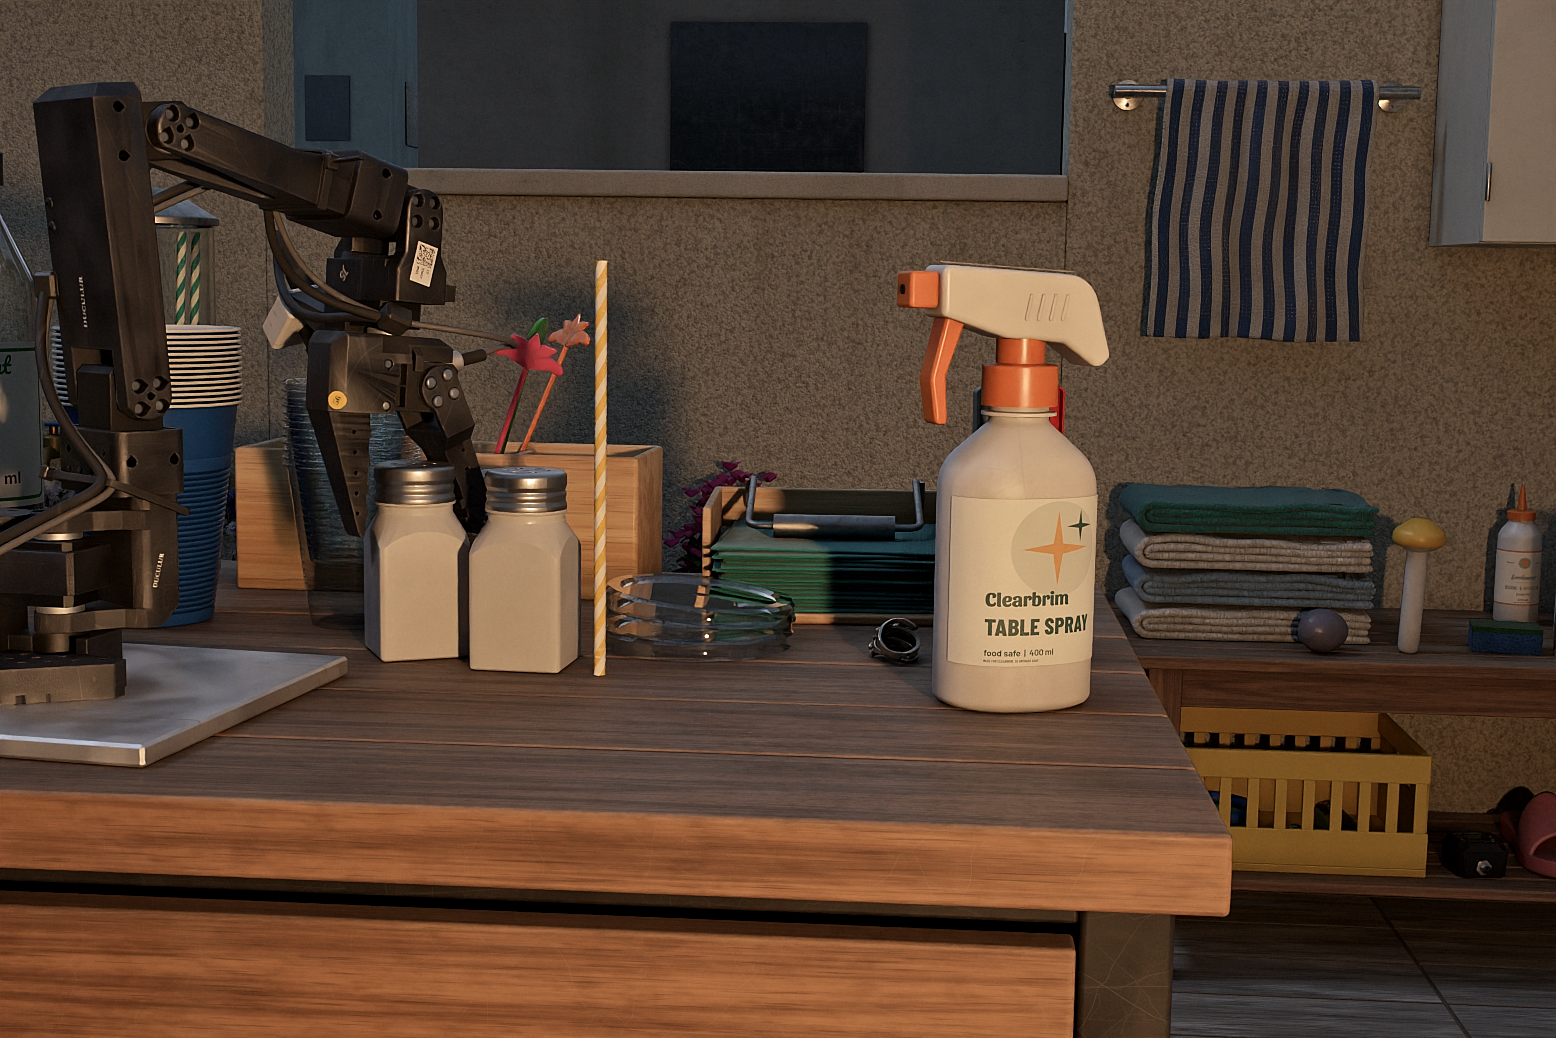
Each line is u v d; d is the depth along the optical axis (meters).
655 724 0.831
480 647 0.935
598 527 0.922
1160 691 2.593
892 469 3.027
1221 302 2.877
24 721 0.779
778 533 1.119
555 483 0.933
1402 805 2.761
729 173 2.973
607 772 0.750
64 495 2.968
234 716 0.813
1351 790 2.917
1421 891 2.612
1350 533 2.656
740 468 3.046
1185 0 2.908
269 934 0.723
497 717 0.840
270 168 0.874
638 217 3.012
